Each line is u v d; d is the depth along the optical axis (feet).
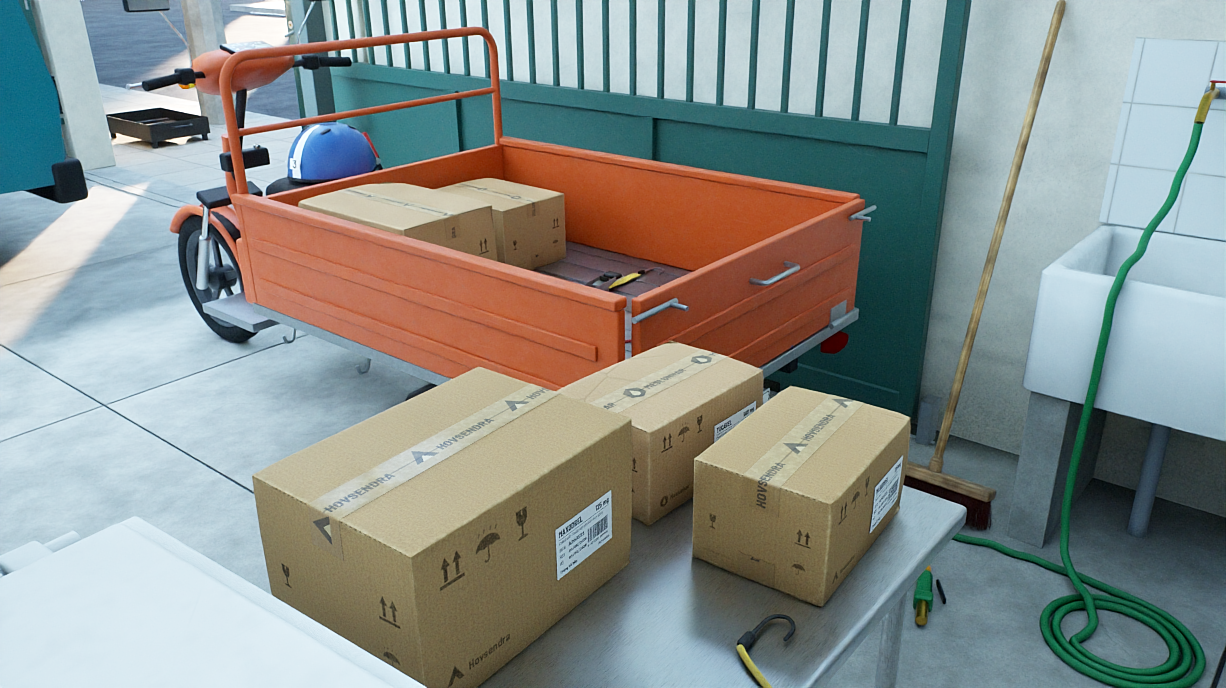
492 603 3.191
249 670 2.398
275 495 3.209
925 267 8.993
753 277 6.642
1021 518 7.979
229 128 7.843
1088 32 7.860
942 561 7.808
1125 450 8.710
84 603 2.648
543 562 3.367
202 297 12.238
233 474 9.177
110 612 2.611
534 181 10.039
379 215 7.823
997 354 9.178
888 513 4.048
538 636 3.461
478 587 3.118
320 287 7.674
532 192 9.259
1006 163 8.579
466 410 3.683
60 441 9.818
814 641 3.444
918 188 8.864
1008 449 9.409
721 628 3.511
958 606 7.294
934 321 9.477
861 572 3.807
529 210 8.928
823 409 4.097
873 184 9.130
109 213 17.746
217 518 8.493
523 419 3.609
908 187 8.921
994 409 9.370
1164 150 7.746
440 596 2.990
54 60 19.932
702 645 3.429
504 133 12.032
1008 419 9.312
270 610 2.700
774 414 4.059
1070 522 8.303
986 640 6.948
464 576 3.054
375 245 7.028
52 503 8.756
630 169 9.178
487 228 8.174
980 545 7.986
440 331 6.856
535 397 3.776
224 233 11.183
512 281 6.164
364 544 2.962
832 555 3.554
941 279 9.296
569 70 11.418
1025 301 8.854
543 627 3.472
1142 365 6.917
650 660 3.362
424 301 6.827
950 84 8.332
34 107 13.490
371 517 3.021
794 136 9.497
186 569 2.781
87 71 20.455
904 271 9.206
